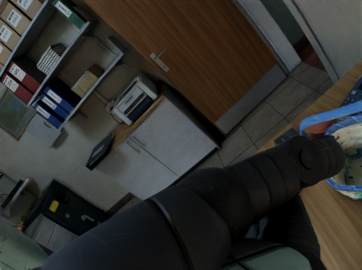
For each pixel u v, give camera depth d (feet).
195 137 6.882
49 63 6.064
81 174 9.020
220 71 6.586
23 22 5.508
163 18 5.840
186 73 6.505
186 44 6.179
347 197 1.413
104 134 8.272
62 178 9.066
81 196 9.548
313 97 5.525
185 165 7.321
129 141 6.810
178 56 6.288
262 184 0.192
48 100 6.512
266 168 0.202
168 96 6.602
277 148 0.224
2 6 5.253
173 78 6.523
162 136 6.800
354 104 1.008
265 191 0.189
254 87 6.893
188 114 6.984
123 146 6.875
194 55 6.323
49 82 6.853
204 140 6.948
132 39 5.971
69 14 5.519
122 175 7.358
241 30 6.168
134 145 6.881
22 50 6.231
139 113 6.500
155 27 5.912
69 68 7.127
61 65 6.610
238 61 6.520
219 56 6.406
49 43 6.721
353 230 1.251
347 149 1.485
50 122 6.948
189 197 0.165
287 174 0.205
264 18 6.206
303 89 6.004
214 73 6.591
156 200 0.167
